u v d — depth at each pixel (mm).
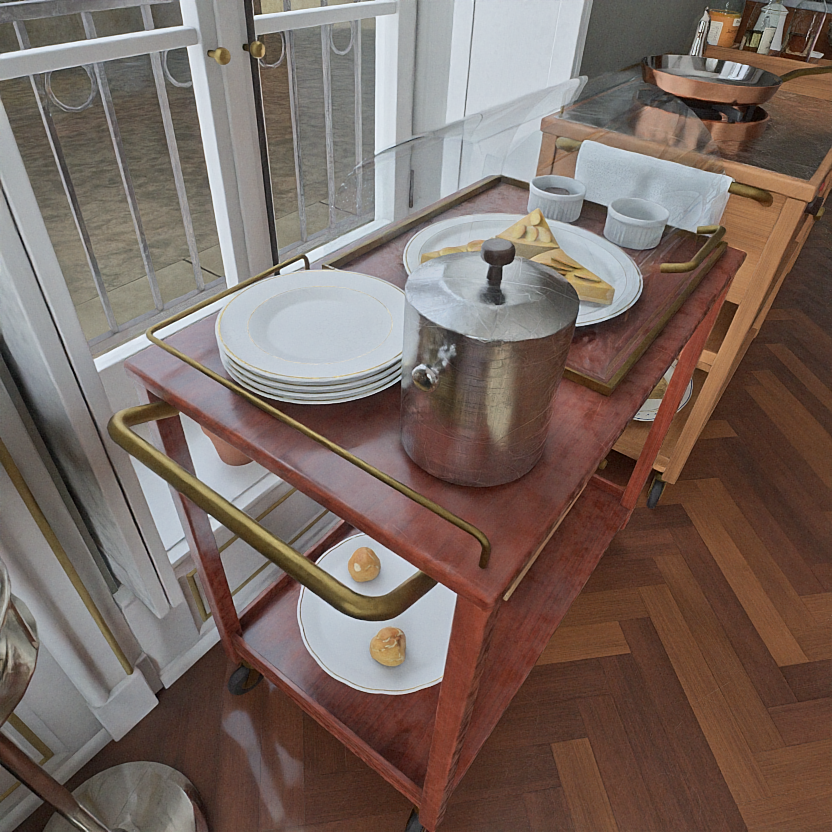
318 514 1360
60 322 577
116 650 960
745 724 1120
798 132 1192
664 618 1286
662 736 1100
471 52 1315
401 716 948
